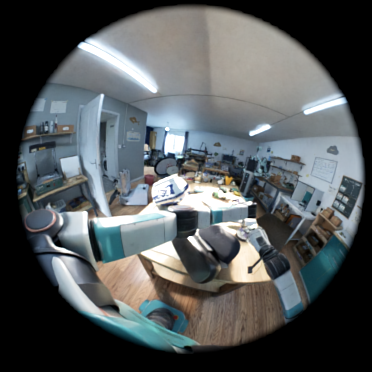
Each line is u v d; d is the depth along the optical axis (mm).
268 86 660
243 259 345
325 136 699
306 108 573
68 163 804
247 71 576
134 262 785
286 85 477
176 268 296
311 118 660
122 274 596
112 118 1936
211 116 2432
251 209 347
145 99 1618
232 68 608
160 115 2878
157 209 648
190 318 317
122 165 2271
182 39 311
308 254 605
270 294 408
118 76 718
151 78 928
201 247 293
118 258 111
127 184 1712
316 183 1009
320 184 898
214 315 340
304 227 1070
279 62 258
